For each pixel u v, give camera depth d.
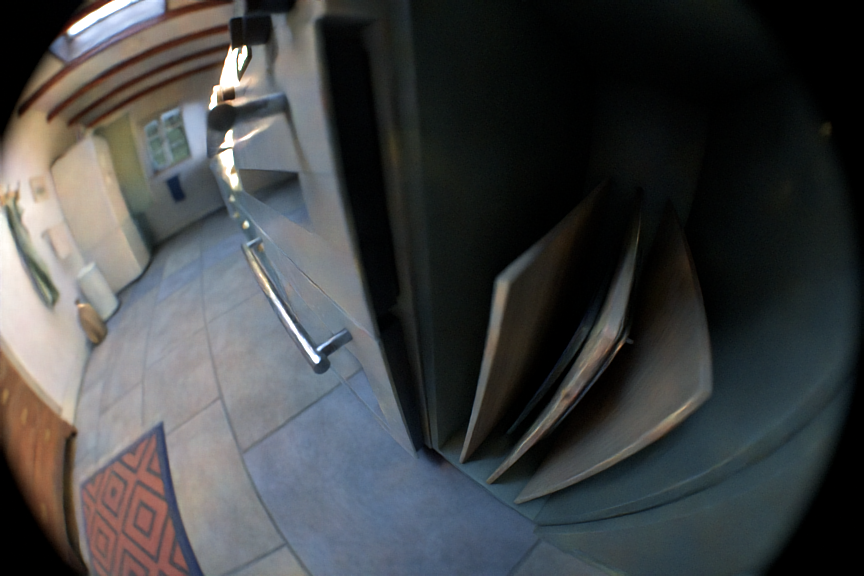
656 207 0.376
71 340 0.625
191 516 0.360
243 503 0.450
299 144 0.150
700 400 0.075
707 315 0.165
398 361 0.293
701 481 0.067
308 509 0.472
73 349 0.625
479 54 0.126
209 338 0.980
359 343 0.283
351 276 0.193
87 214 0.904
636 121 0.314
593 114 0.376
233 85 0.233
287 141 0.163
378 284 0.218
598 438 0.210
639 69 0.194
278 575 0.301
